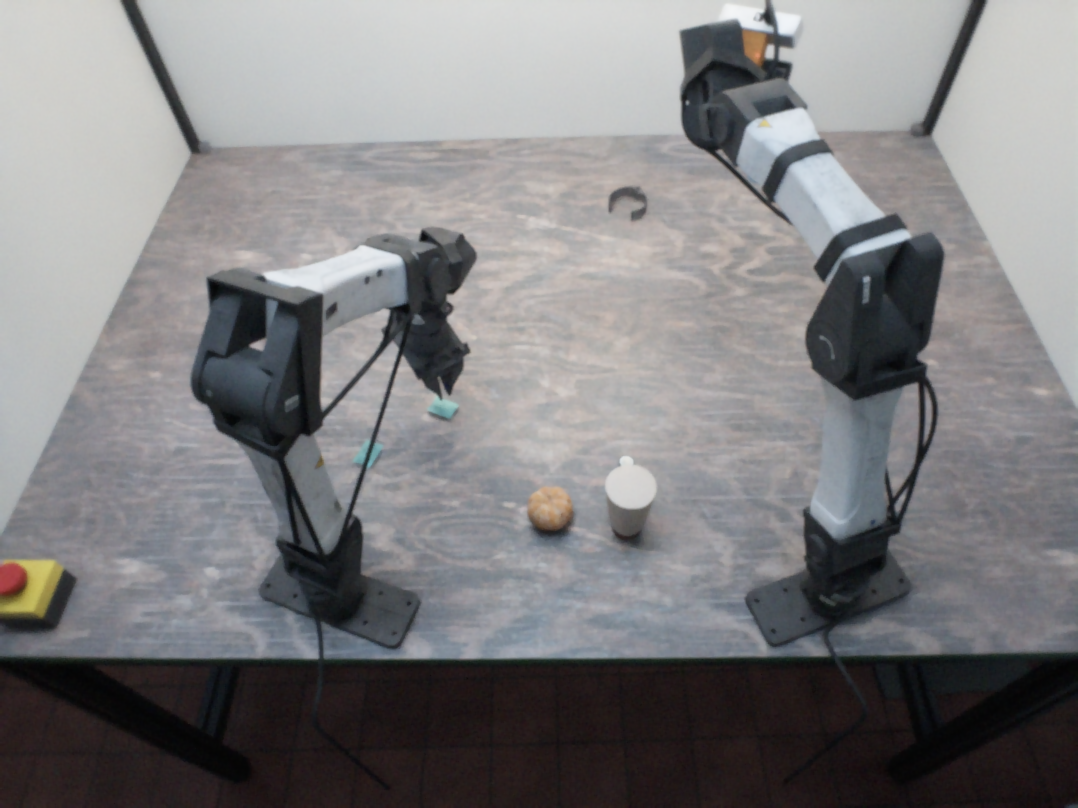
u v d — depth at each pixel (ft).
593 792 5.185
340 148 4.946
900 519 2.544
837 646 2.838
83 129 3.840
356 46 4.439
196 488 3.364
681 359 3.734
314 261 4.270
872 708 5.459
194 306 4.080
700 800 5.131
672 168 4.693
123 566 3.138
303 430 2.171
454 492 3.309
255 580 3.082
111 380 3.774
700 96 2.524
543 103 4.738
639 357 3.751
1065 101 3.499
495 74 4.581
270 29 4.354
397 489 3.328
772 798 5.122
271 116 4.816
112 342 3.936
